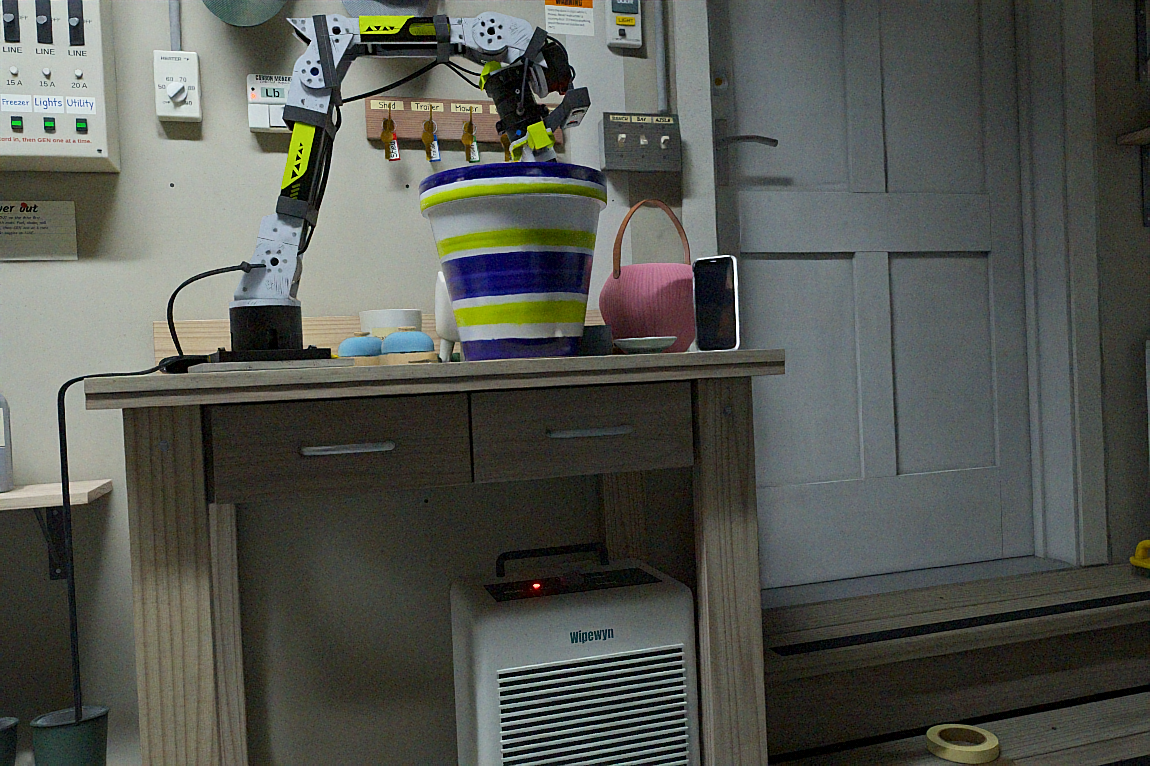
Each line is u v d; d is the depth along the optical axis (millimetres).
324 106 1221
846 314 2144
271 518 1643
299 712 1658
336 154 1674
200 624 1133
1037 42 2215
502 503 1768
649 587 1360
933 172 2214
